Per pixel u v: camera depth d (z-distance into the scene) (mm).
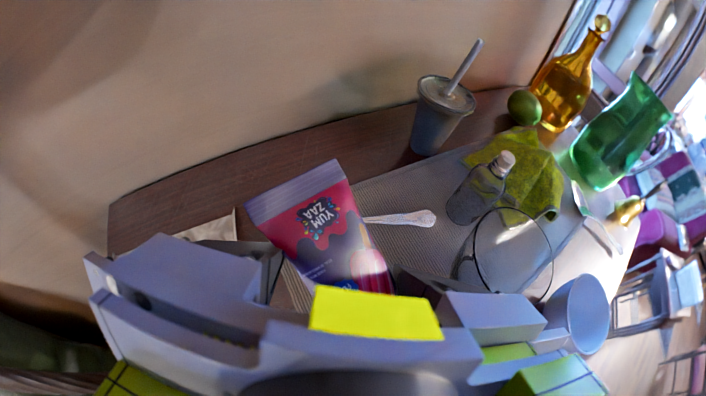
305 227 121
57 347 238
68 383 120
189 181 261
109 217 221
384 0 217
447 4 244
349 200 136
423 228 251
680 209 689
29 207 144
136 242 212
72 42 91
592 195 311
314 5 196
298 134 311
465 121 359
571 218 275
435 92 243
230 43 191
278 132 320
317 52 245
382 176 281
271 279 100
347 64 276
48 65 84
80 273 301
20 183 117
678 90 185
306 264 116
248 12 174
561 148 364
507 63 399
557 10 299
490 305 76
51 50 78
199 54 183
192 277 58
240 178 269
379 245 238
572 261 242
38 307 263
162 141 234
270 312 55
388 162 298
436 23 267
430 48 303
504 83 458
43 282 236
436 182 284
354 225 129
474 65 369
